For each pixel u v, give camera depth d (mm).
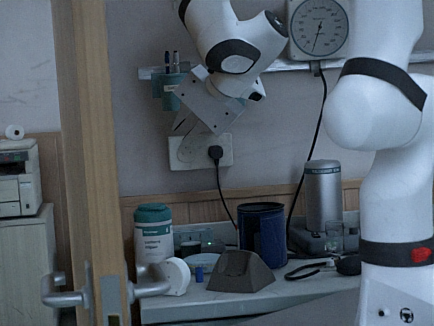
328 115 1294
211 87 1803
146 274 1312
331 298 1569
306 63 2202
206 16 1684
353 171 2280
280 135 2248
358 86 1275
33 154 4445
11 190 4308
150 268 1297
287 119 2246
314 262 1991
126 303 1127
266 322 1451
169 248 1983
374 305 1349
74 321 4730
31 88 4760
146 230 1962
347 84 1286
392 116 1279
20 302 4337
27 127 4779
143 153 2212
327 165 2109
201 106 1843
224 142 2200
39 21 4729
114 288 1121
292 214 2264
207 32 1671
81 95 1090
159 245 1967
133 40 2181
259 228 1898
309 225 2148
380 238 1342
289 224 2244
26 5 4712
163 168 2222
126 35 2178
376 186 1345
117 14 2170
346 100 1271
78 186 1351
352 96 1269
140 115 2202
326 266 1839
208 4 1695
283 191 2251
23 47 4733
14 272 4318
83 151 1098
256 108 2234
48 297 1166
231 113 1820
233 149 2238
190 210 2232
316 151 2263
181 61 2153
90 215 1107
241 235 1976
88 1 1081
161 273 1245
